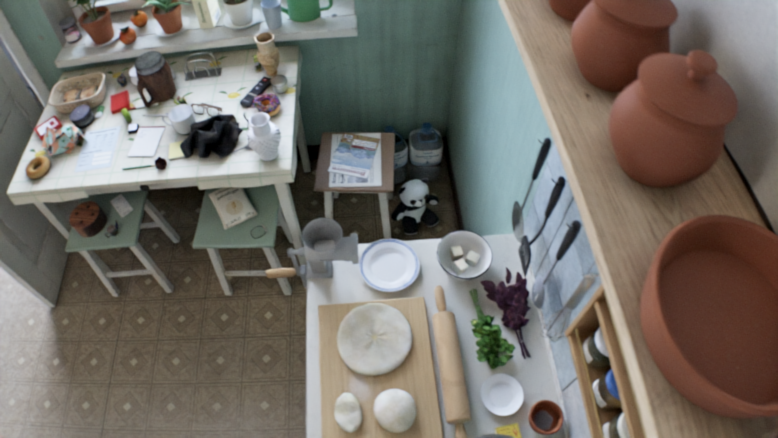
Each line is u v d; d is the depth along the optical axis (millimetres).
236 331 2127
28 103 2075
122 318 2162
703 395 342
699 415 364
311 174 2619
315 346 1207
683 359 346
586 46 543
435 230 2404
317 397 1134
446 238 1319
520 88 1311
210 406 1938
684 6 575
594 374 808
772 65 436
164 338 2108
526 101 1271
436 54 2161
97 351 2070
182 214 2491
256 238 1873
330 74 2218
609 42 520
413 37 2080
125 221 1934
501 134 1539
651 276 389
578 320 802
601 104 573
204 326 2141
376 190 1998
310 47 2089
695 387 344
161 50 1916
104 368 2025
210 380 2001
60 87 1893
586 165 518
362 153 2095
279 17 1887
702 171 444
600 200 492
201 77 1949
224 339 2106
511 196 1479
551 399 1115
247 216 1904
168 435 1867
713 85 417
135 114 1846
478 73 1776
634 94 454
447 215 2452
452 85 2311
